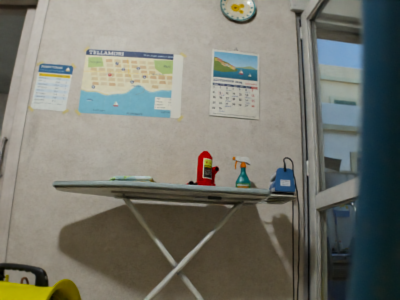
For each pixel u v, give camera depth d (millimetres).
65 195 2142
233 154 2306
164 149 2270
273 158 2325
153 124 2302
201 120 2340
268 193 1853
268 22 2572
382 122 154
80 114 2270
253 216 2223
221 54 2464
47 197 2128
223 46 2487
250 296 2105
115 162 2220
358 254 147
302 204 2271
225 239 2173
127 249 2103
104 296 2026
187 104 2357
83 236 2096
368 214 147
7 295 1273
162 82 2376
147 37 2448
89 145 2230
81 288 2024
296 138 2375
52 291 1260
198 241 2155
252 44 2513
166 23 2488
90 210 2136
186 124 2323
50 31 2392
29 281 2002
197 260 2127
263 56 2499
